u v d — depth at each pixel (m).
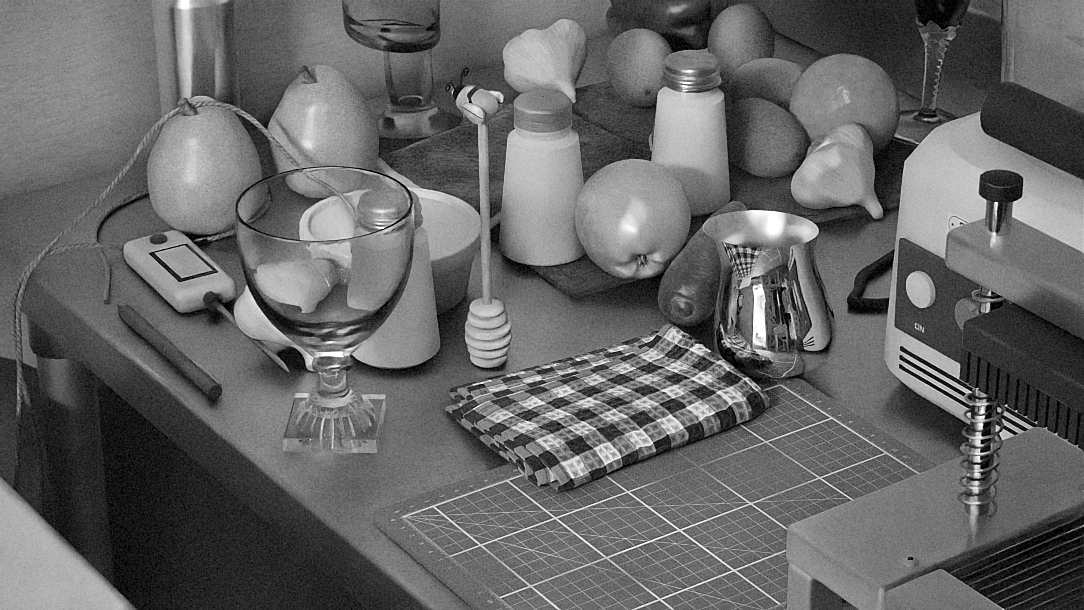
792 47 2.177
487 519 1.544
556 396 1.636
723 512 1.548
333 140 1.891
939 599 1.232
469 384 1.671
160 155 1.853
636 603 1.467
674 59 1.858
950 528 1.285
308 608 2.273
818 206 1.886
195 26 1.900
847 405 1.664
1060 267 1.198
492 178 1.932
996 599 1.239
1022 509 1.299
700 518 1.543
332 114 1.892
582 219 1.787
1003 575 1.256
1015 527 1.285
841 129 1.892
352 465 1.605
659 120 1.870
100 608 1.545
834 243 1.862
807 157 1.875
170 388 1.691
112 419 2.085
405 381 1.695
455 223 1.791
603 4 2.213
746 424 1.637
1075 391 1.149
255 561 2.221
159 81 1.939
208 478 2.160
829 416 1.644
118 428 2.092
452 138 1.987
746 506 1.554
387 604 1.515
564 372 1.678
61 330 1.812
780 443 1.616
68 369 1.943
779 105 1.990
